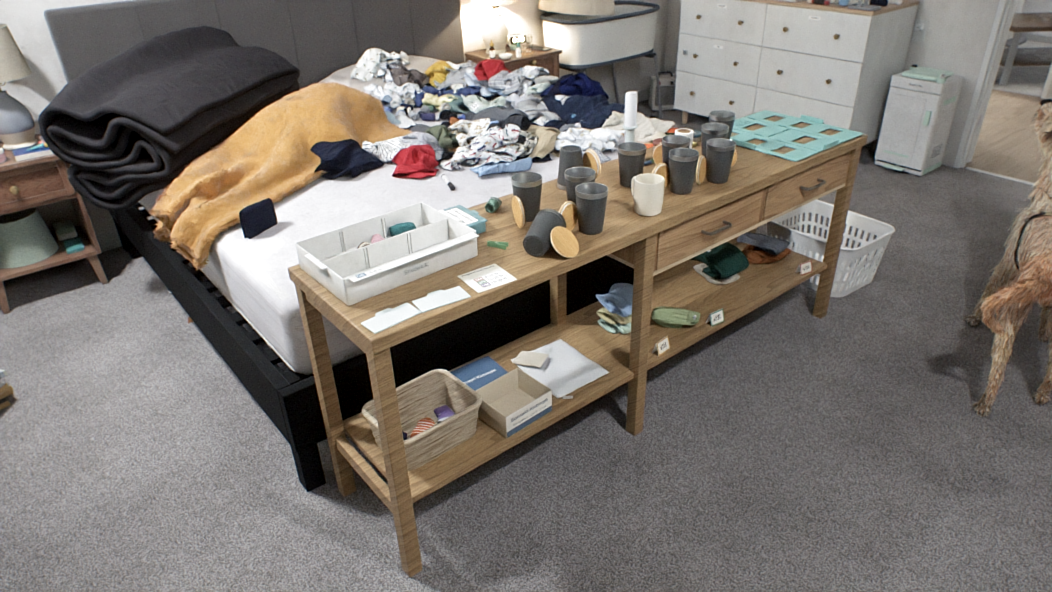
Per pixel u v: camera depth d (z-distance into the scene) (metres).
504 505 2.065
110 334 2.915
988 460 2.164
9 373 2.700
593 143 2.838
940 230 3.517
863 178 4.125
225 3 3.425
